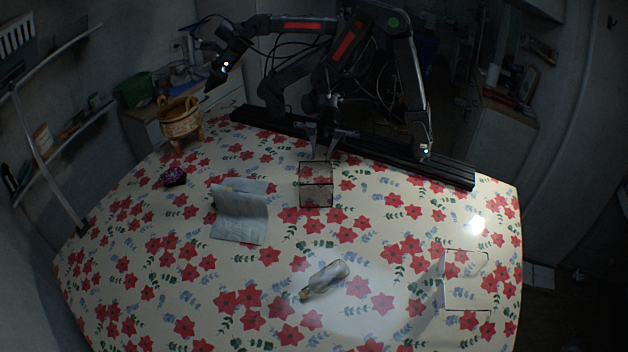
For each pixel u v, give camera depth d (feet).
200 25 4.432
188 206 1.966
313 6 5.814
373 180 2.160
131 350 0.999
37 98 1.901
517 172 4.039
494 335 1.062
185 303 1.350
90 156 3.584
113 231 1.721
